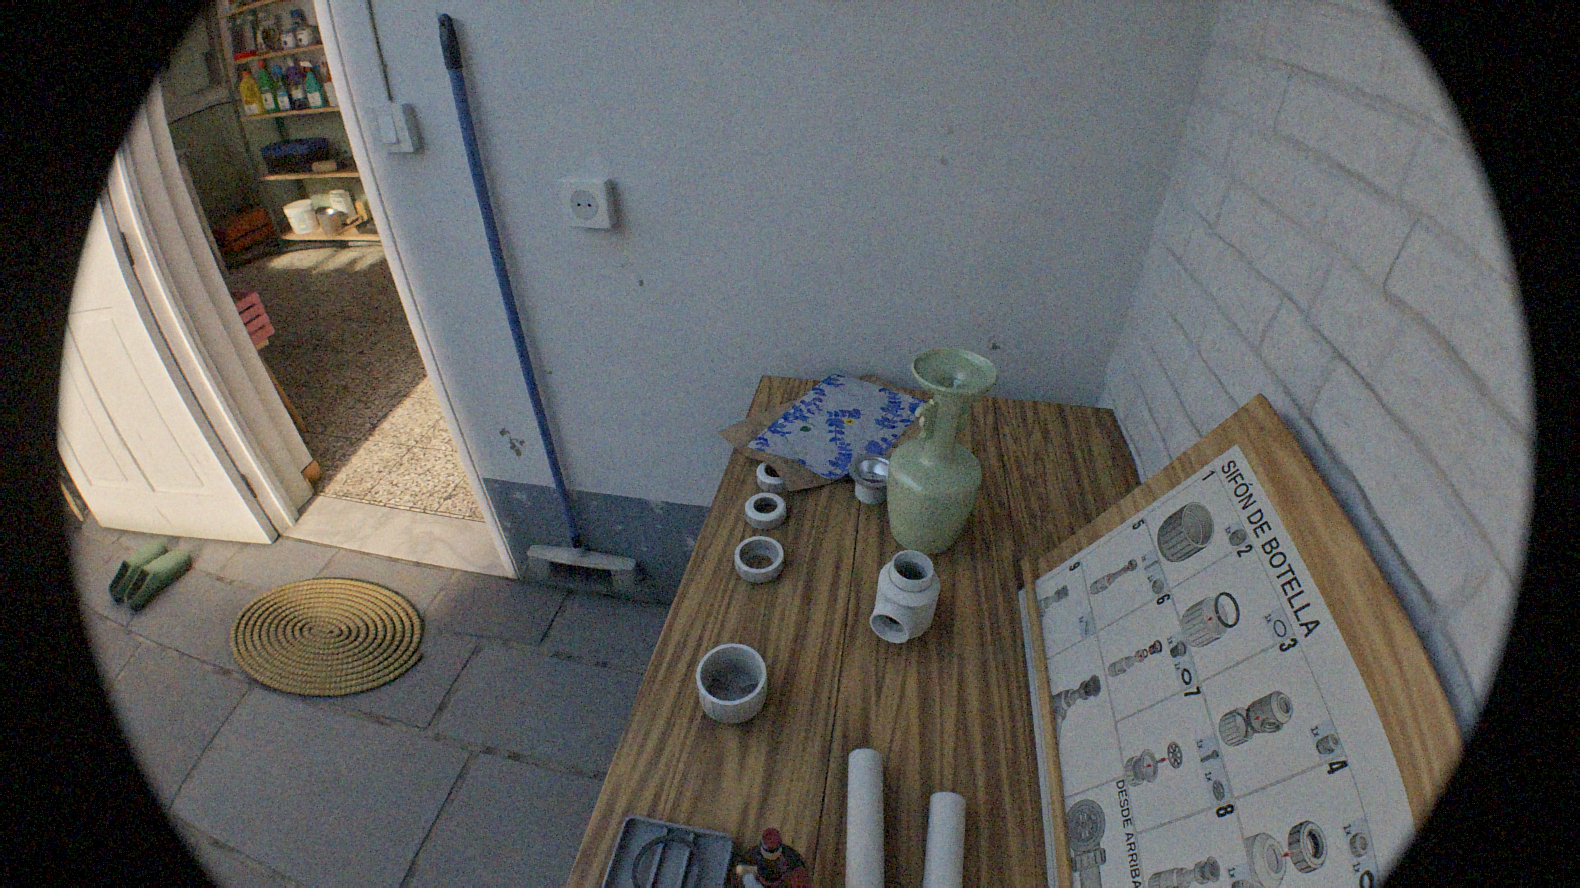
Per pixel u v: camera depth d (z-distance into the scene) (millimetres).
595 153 1060
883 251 1087
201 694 1490
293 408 2362
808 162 1017
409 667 1607
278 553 1912
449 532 2015
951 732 640
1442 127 394
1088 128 918
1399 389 450
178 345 1545
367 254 3974
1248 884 381
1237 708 466
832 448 1007
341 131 3892
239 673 1560
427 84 1022
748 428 1049
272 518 1934
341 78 1031
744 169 1041
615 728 1510
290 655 1605
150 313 1443
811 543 847
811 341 1217
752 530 865
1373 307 491
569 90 1000
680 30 923
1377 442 475
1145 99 879
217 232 3948
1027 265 1061
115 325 1435
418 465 2279
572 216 1101
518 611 1777
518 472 1580
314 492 2141
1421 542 408
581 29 939
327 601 1763
